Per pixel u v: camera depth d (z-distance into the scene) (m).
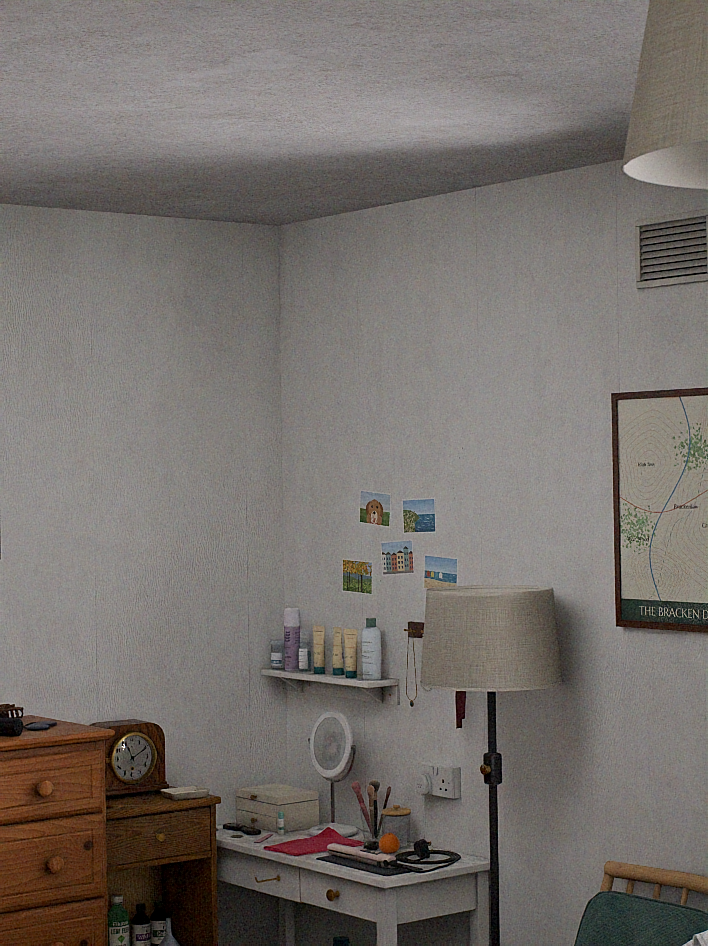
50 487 5.505
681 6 1.767
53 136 4.376
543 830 5.082
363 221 5.660
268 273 5.974
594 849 4.933
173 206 5.535
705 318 4.617
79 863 5.026
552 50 3.569
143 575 5.688
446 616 4.808
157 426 5.723
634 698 4.816
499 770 4.910
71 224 5.557
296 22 3.316
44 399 5.497
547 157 4.782
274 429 5.980
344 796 5.763
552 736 5.051
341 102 4.033
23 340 5.459
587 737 4.949
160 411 5.730
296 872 5.319
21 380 5.453
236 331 5.899
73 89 3.853
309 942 5.911
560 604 5.022
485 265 5.238
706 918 4.423
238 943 5.874
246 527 5.912
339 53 3.565
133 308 5.679
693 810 4.665
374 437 5.630
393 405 5.559
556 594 5.033
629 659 4.828
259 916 5.922
